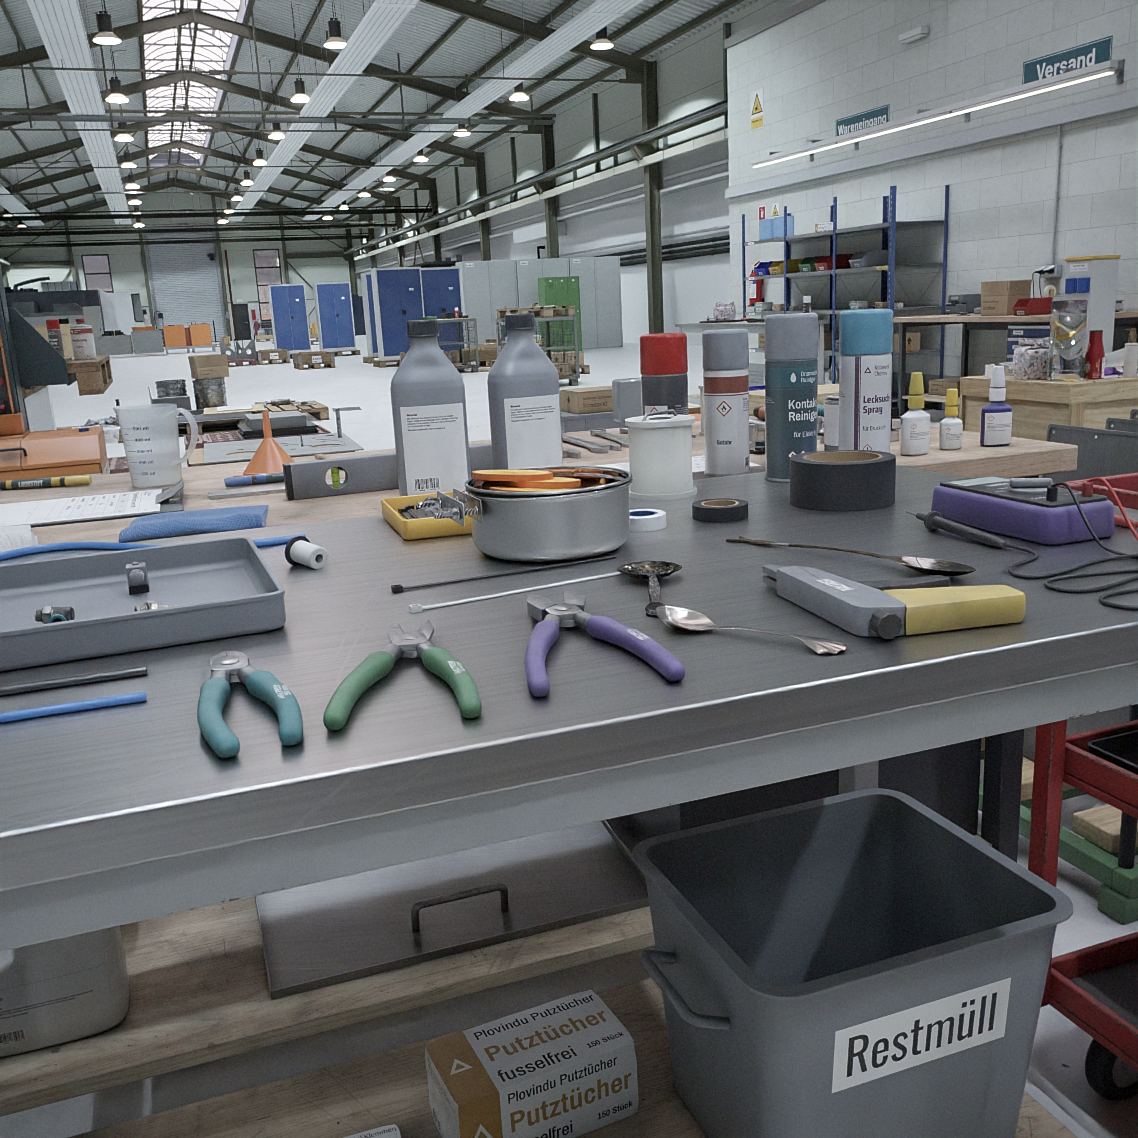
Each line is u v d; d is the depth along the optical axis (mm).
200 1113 1277
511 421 1399
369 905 1700
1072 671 717
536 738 591
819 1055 1001
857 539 1013
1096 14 8062
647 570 924
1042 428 4767
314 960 1585
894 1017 1022
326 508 1437
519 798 637
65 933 562
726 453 1517
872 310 1313
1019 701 758
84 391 4845
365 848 610
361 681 656
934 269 10083
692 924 1073
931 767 1801
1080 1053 1634
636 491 1280
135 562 928
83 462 4369
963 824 1852
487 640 761
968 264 9657
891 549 968
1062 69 8415
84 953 1427
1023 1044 1101
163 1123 1264
